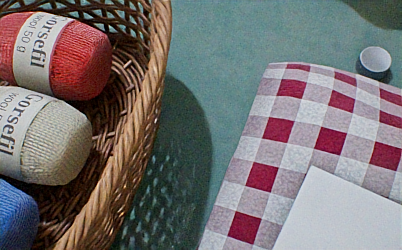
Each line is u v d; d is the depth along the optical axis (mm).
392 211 305
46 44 406
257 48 500
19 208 357
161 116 467
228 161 444
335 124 340
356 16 516
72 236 285
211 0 531
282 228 302
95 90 434
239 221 326
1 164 380
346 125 339
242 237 323
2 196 356
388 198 317
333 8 522
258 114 355
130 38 483
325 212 306
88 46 411
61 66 406
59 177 385
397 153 325
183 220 420
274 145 341
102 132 451
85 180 433
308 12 520
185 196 430
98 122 454
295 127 342
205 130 459
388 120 349
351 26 510
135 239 413
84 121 397
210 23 516
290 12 521
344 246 296
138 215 423
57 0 485
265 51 498
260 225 325
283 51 498
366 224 301
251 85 480
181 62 495
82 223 290
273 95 360
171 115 467
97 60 419
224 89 479
